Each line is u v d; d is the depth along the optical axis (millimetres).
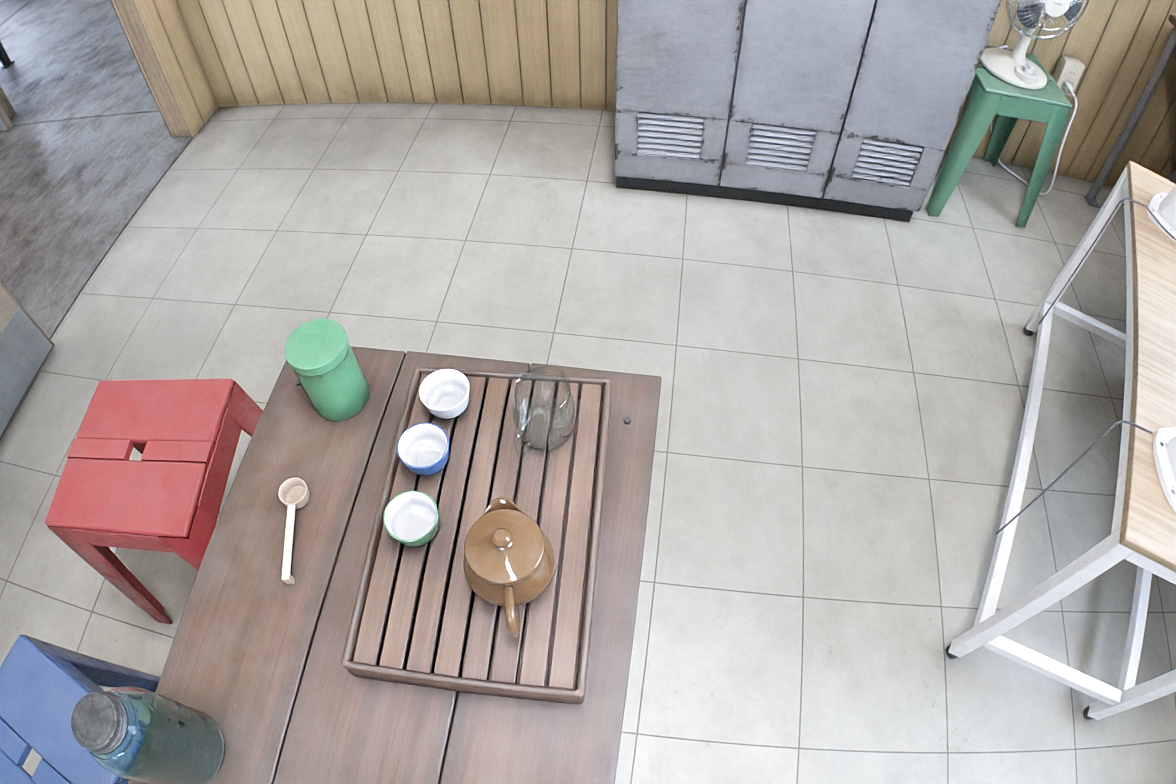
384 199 2028
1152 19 1535
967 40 1394
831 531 1390
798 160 1795
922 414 1546
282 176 2127
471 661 695
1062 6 1402
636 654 1262
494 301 1774
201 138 2304
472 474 823
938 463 1469
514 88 2242
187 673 723
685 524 1413
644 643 1274
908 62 1481
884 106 1596
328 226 1969
